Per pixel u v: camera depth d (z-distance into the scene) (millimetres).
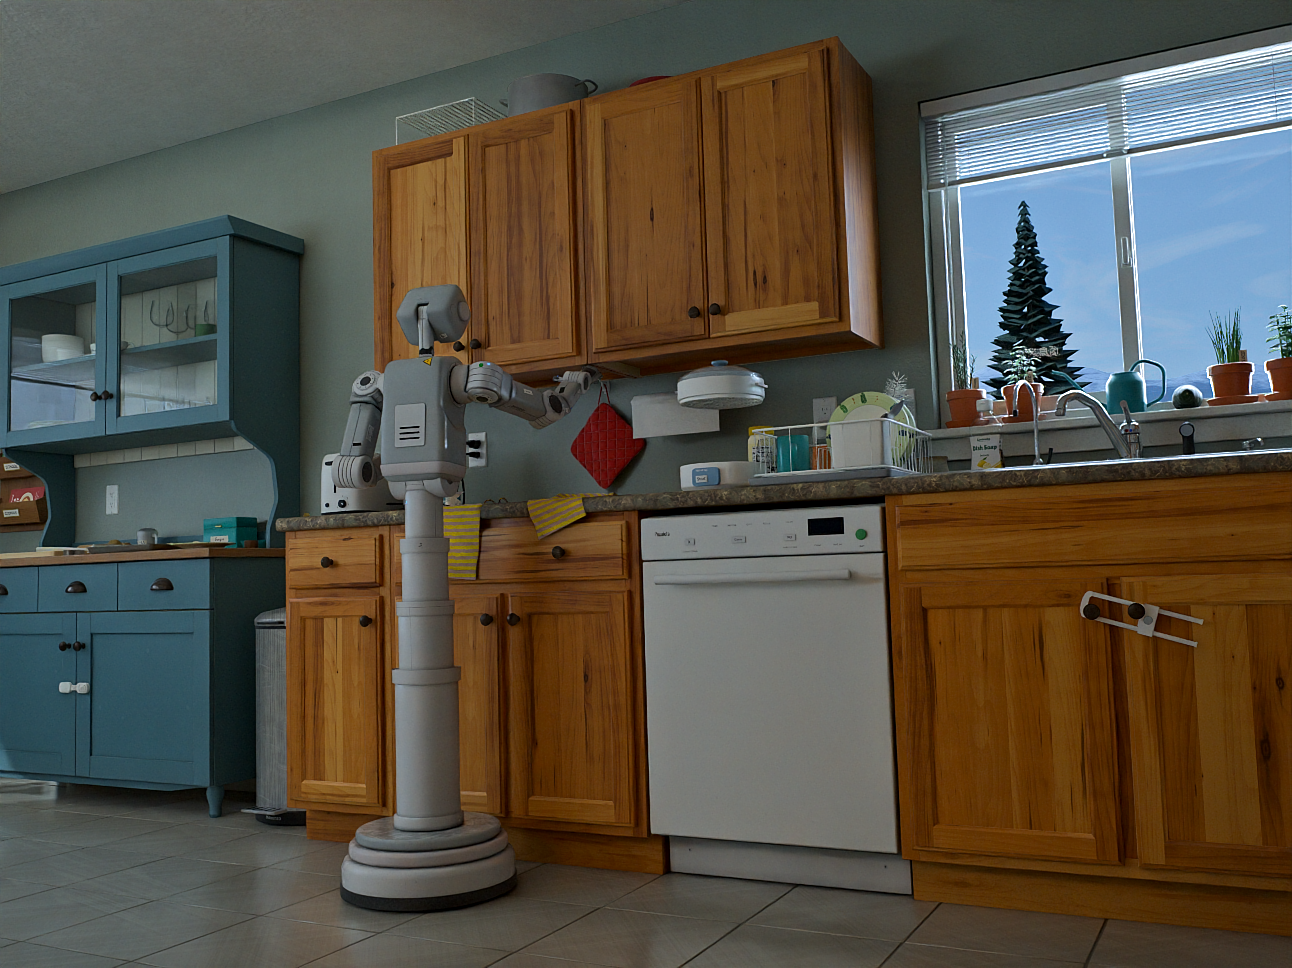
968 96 3158
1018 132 3104
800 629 2641
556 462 3690
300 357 4217
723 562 2738
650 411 3415
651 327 3190
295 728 3291
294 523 3333
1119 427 2919
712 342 3126
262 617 3667
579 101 3366
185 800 4052
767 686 2670
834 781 2584
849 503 2846
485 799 2983
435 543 2787
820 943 2284
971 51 3159
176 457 4482
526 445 3746
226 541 4143
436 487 2790
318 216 4218
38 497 4810
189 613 3784
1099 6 3012
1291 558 2194
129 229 4684
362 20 3624
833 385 3283
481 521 3065
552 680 2921
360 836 2688
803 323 2993
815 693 2616
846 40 3326
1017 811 2392
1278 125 2816
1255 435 2778
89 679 3986
